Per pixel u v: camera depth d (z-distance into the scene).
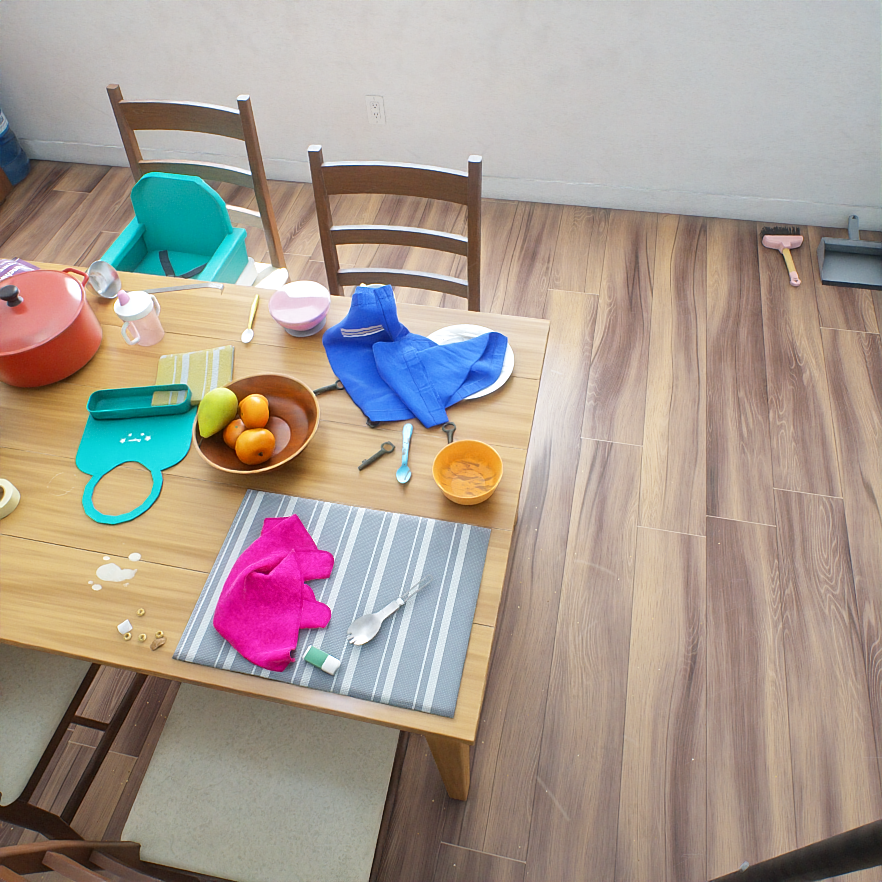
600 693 1.744
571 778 1.633
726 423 2.215
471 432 1.308
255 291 1.573
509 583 1.931
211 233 1.900
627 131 2.634
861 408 2.223
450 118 2.744
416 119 2.778
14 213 3.091
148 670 1.071
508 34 2.451
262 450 1.239
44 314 1.363
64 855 0.971
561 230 2.826
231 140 3.041
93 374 1.446
